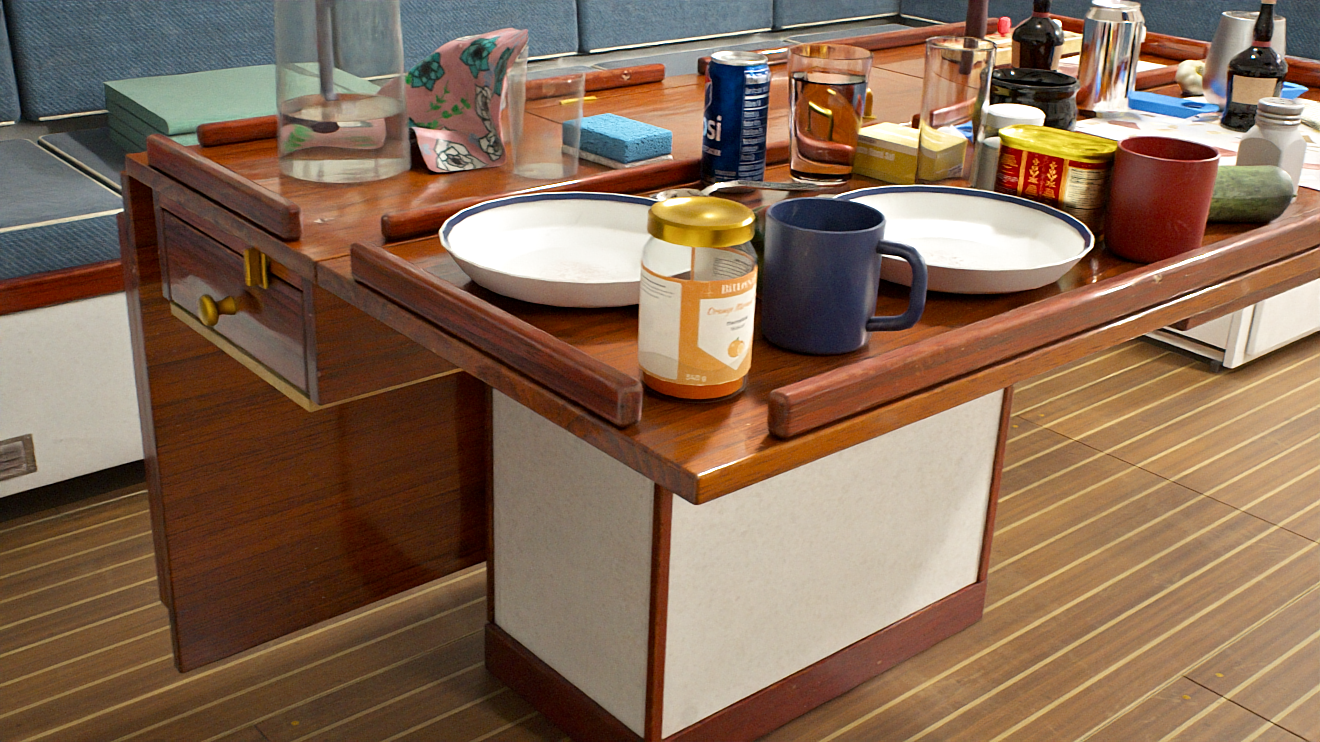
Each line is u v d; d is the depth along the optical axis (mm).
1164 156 1237
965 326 976
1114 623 2059
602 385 878
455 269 1130
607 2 3284
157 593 2043
